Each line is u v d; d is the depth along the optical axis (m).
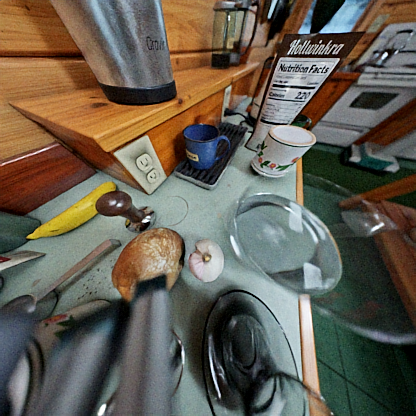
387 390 0.627
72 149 0.237
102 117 0.147
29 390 0.066
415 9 1.374
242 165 0.318
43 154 0.201
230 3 0.337
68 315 0.107
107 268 0.165
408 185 0.892
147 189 0.226
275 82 0.235
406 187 0.906
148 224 0.192
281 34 1.806
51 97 0.184
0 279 0.155
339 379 0.635
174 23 0.329
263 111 0.277
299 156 0.213
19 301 0.135
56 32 0.180
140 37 0.135
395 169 1.480
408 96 1.438
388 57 1.469
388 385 0.635
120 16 0.120
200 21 0.404
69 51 0.196
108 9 0.116
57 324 0.095
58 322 0.097
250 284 0.159
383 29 1.482
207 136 0.261
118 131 0.137
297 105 0.246
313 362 0.124
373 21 1.494
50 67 0.186
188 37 0.385
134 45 0.136
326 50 0.193
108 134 0.129
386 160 1.466
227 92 0.400
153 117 0.172
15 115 0.176
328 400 0.599
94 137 0.120
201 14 0.397
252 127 0.470
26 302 0.141
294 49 0.202
